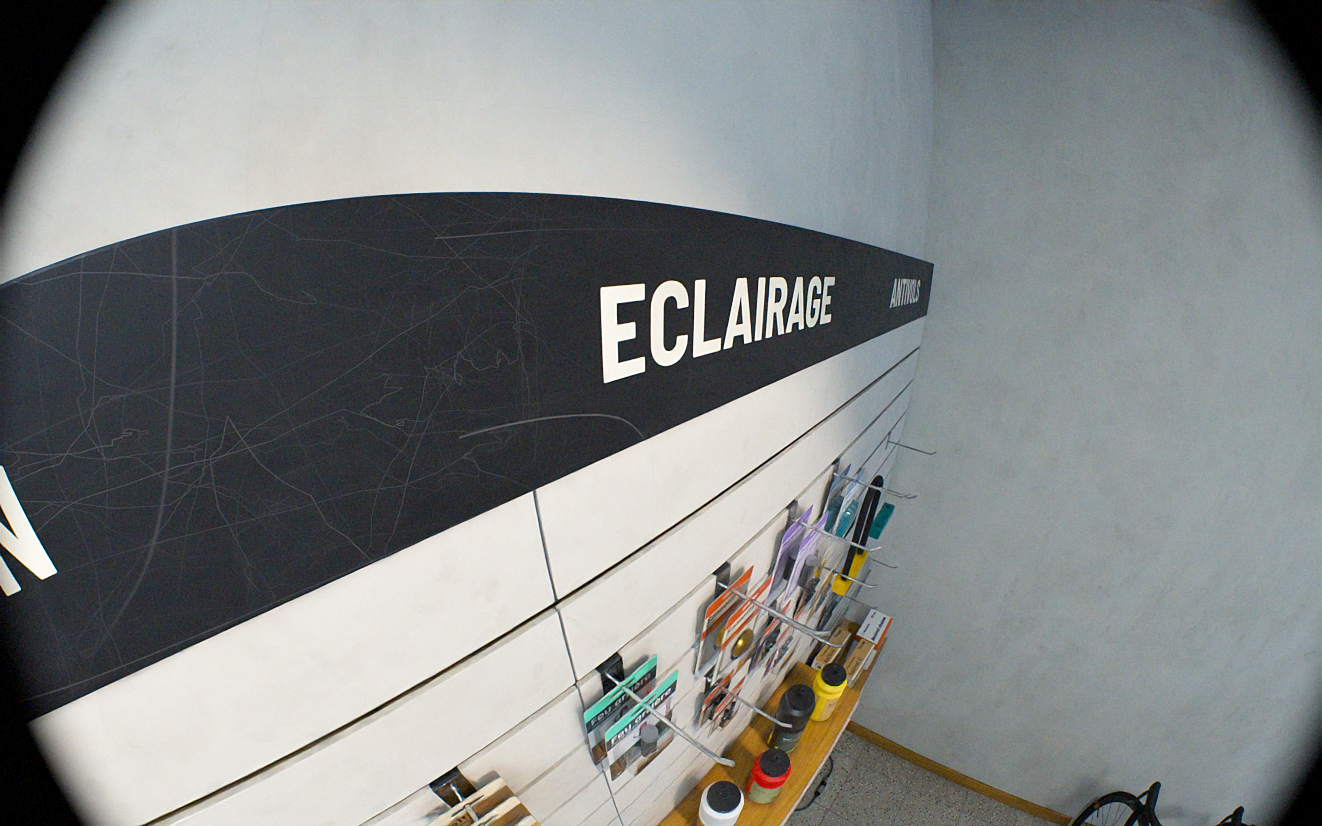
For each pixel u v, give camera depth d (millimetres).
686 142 267
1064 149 664
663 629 381
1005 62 661
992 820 1139
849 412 653
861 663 1110
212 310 84
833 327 484
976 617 1193
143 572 72
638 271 228
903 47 578
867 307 576
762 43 289
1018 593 1073
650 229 224
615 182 235
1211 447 585
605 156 223
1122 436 771
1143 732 756
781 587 647
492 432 187
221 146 81
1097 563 874
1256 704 427
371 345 133
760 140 330
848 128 463
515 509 214
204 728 89
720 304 296
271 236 92
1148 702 751
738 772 749
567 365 211
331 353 122
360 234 117
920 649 1376
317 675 138
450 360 161
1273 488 446
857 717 1686
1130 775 776
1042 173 727
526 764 276
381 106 124
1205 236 479
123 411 64
